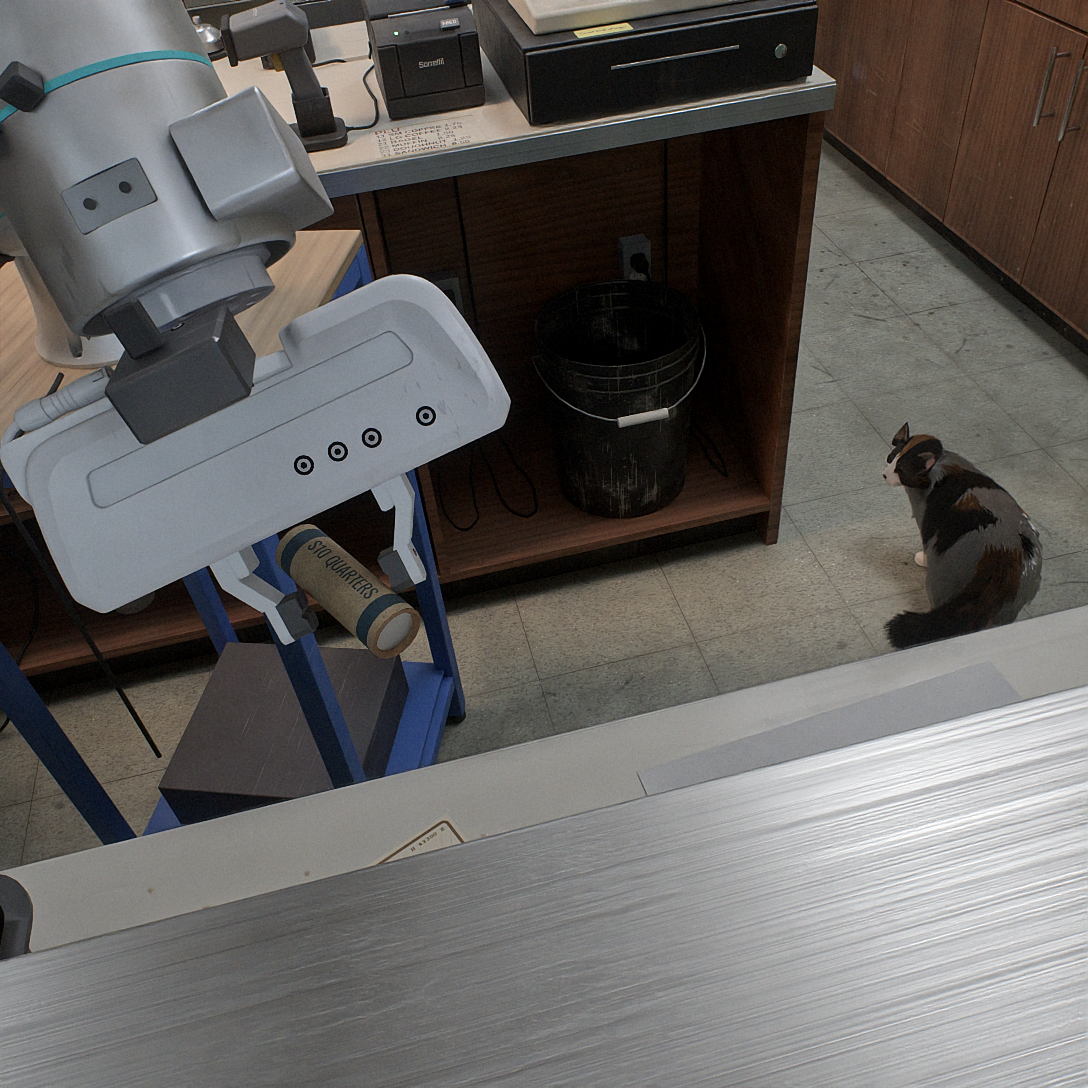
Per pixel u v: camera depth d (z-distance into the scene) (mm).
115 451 397
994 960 270
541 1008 271
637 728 637
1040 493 2071
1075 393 2308
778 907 286
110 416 395
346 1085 261
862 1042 258
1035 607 1846
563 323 1905
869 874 291
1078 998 261
